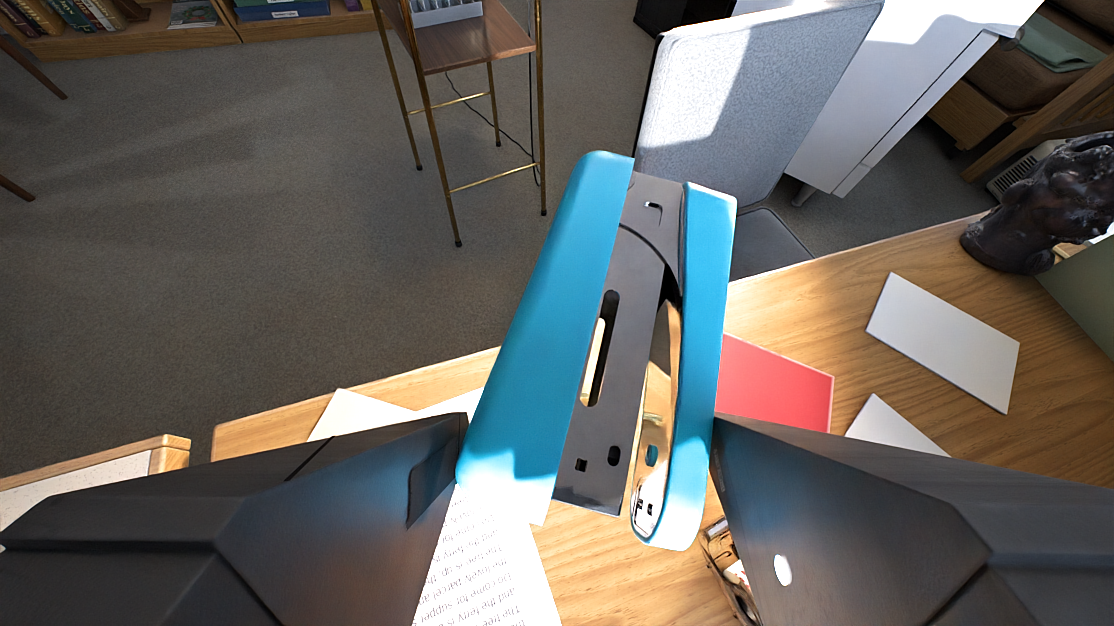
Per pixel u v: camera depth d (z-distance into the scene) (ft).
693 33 1.710
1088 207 1.456
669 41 1.710
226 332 3.936
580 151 5.588
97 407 3.516
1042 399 1.496
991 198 5.715
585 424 0.385
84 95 5.436
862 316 1.623
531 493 0.351
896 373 1.507
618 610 1.092
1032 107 5.348
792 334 1.558
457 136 5.561
